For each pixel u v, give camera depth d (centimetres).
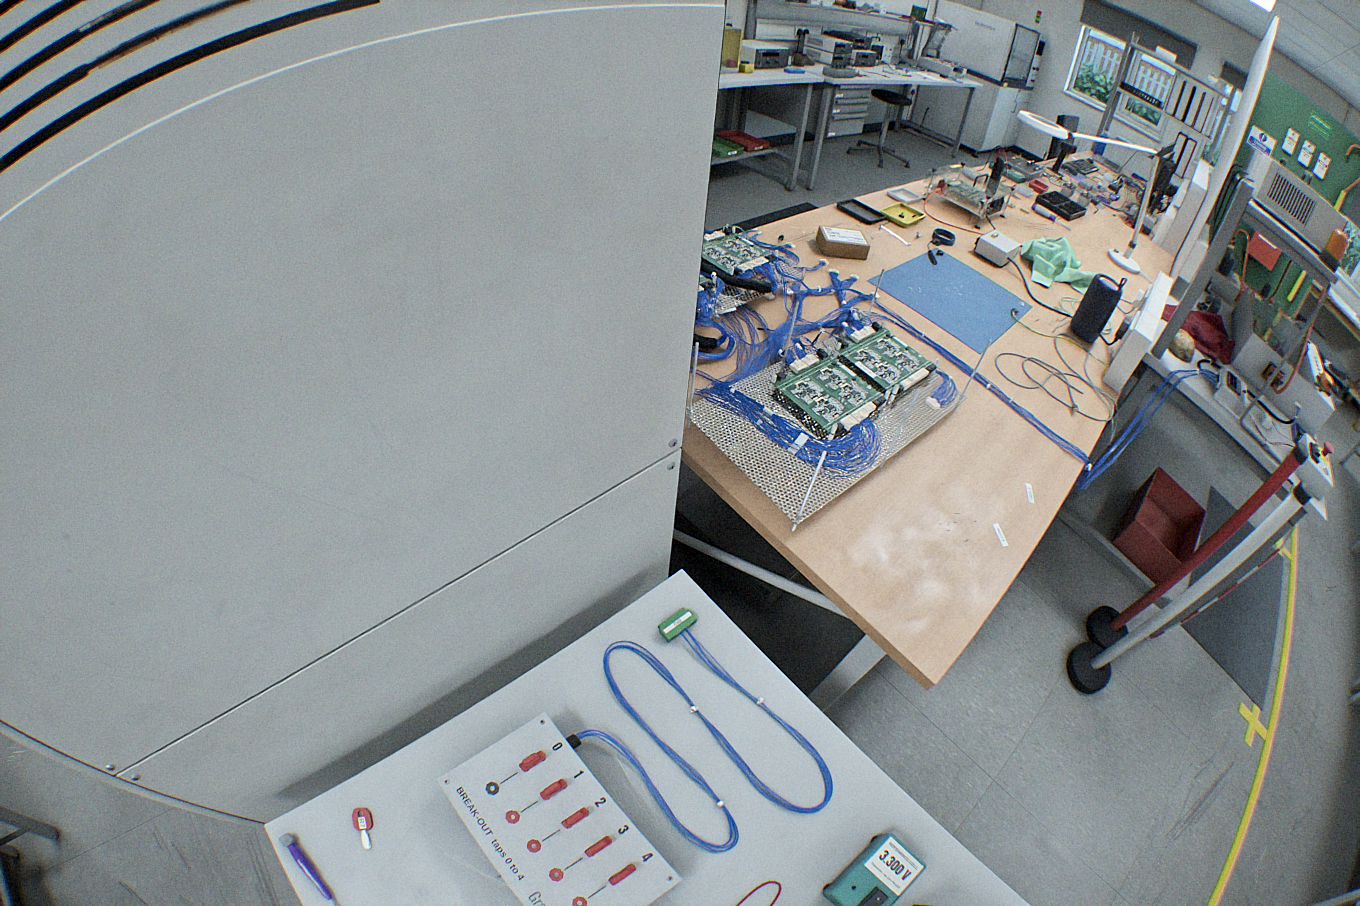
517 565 50.2
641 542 64.7
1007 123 457.4
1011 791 111.3
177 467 22.0
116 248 14.5
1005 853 99.7
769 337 97.4
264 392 24.0
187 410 21.1
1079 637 141.6
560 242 31.6
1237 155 148.6
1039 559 161.7
